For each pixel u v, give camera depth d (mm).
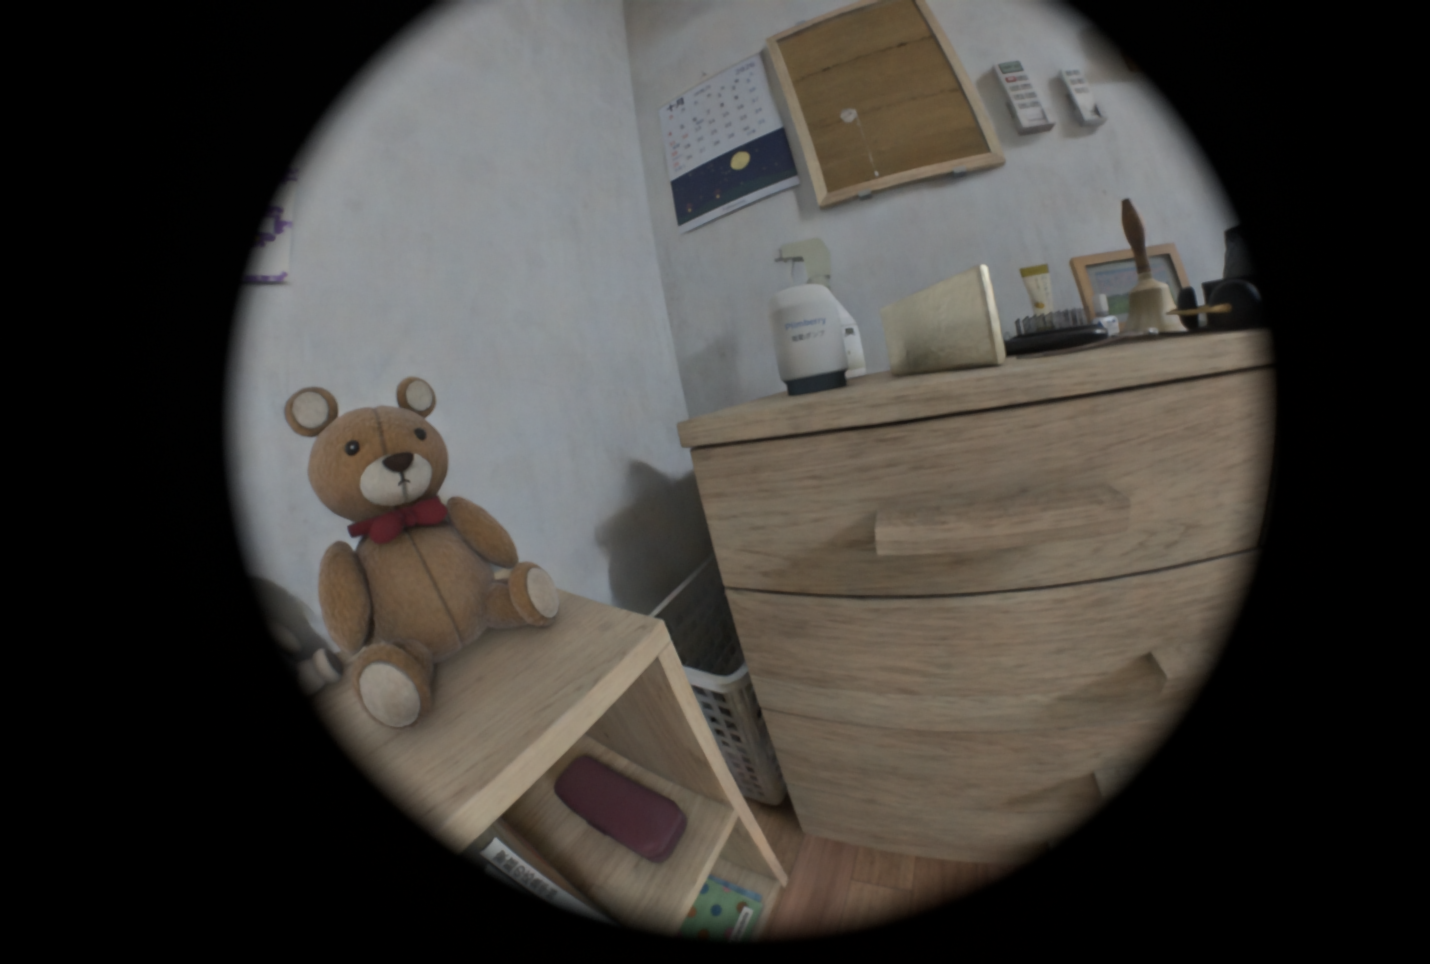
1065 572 172
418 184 282
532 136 442
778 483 253
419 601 163
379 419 165
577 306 543
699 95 635
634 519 604
